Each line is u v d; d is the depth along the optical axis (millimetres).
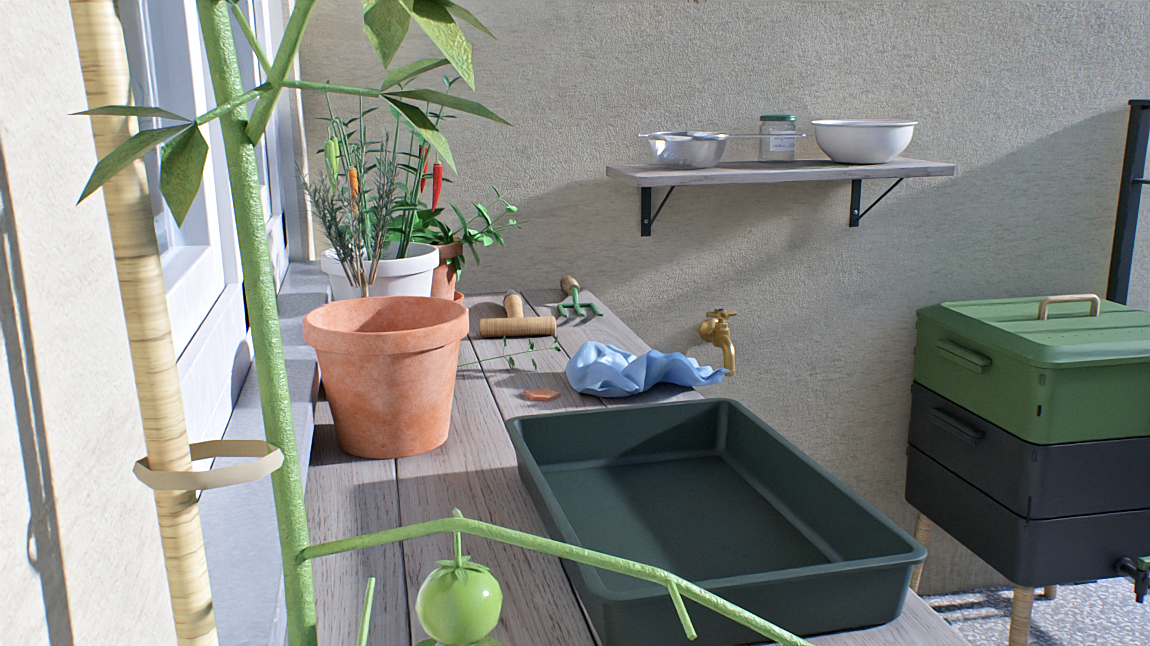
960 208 2033
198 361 745
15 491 277
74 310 340
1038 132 2029
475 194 1817
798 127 1918
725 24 1841
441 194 1804
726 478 897
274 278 1355
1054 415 1662
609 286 1913
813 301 2013
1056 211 2081
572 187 1852
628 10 1797
